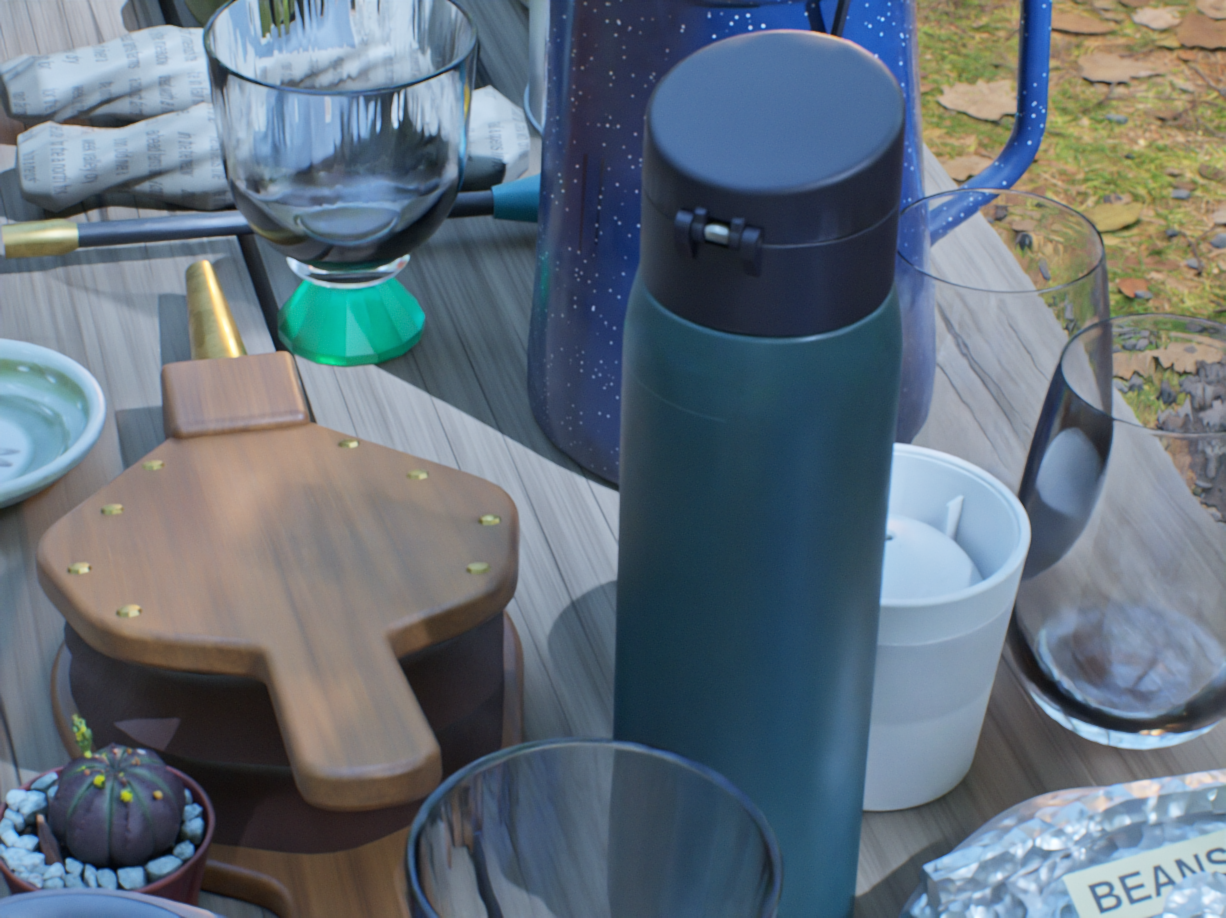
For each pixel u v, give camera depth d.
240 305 1.040
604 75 0.883
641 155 0.890
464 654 0.799
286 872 0.777
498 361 1.013
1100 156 2.812
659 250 0.651
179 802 0.728
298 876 0.776
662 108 0.650
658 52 0.873
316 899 0.769
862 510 0.681
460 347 1.020
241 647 0.746
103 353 1.012
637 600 0.702
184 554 0.813
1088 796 0.751
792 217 0.631
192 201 1.091
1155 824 0.755
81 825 0.714
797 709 0.703
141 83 1.134
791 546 0.675
